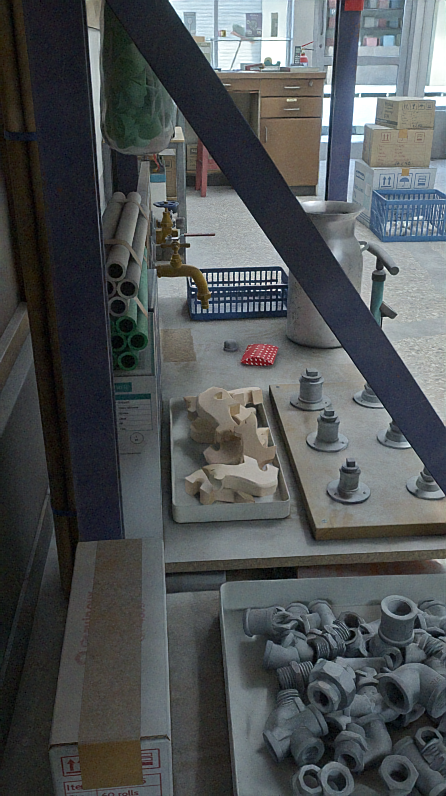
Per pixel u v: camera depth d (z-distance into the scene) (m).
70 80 0.661
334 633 0.795
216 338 1.714
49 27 0.642
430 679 0.689
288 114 5.309
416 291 3.430
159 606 0.705
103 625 0.682
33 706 1.279
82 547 0.788
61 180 0.697
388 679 0.693
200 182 5.806
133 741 0.572
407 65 6.979
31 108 1.104
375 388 0.836
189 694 0.774
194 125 0.698
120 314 0.860
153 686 0.618
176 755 0.708
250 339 1.708
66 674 0.630
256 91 5.242
